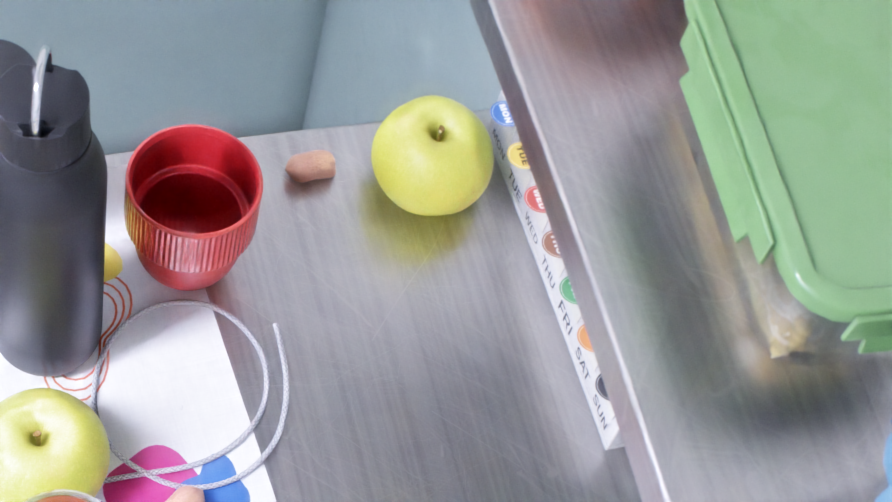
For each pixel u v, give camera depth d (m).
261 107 2.164
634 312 0.713
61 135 0.871
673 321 0.712
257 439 1.092
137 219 1.046
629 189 0.740
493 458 1.094
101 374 1.102
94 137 0.924
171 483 1.067
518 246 1.162
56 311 1.013
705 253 0.728
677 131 0.755
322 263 1.148
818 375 0.705
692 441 0.689
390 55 1.775
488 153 1.131
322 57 2.058
